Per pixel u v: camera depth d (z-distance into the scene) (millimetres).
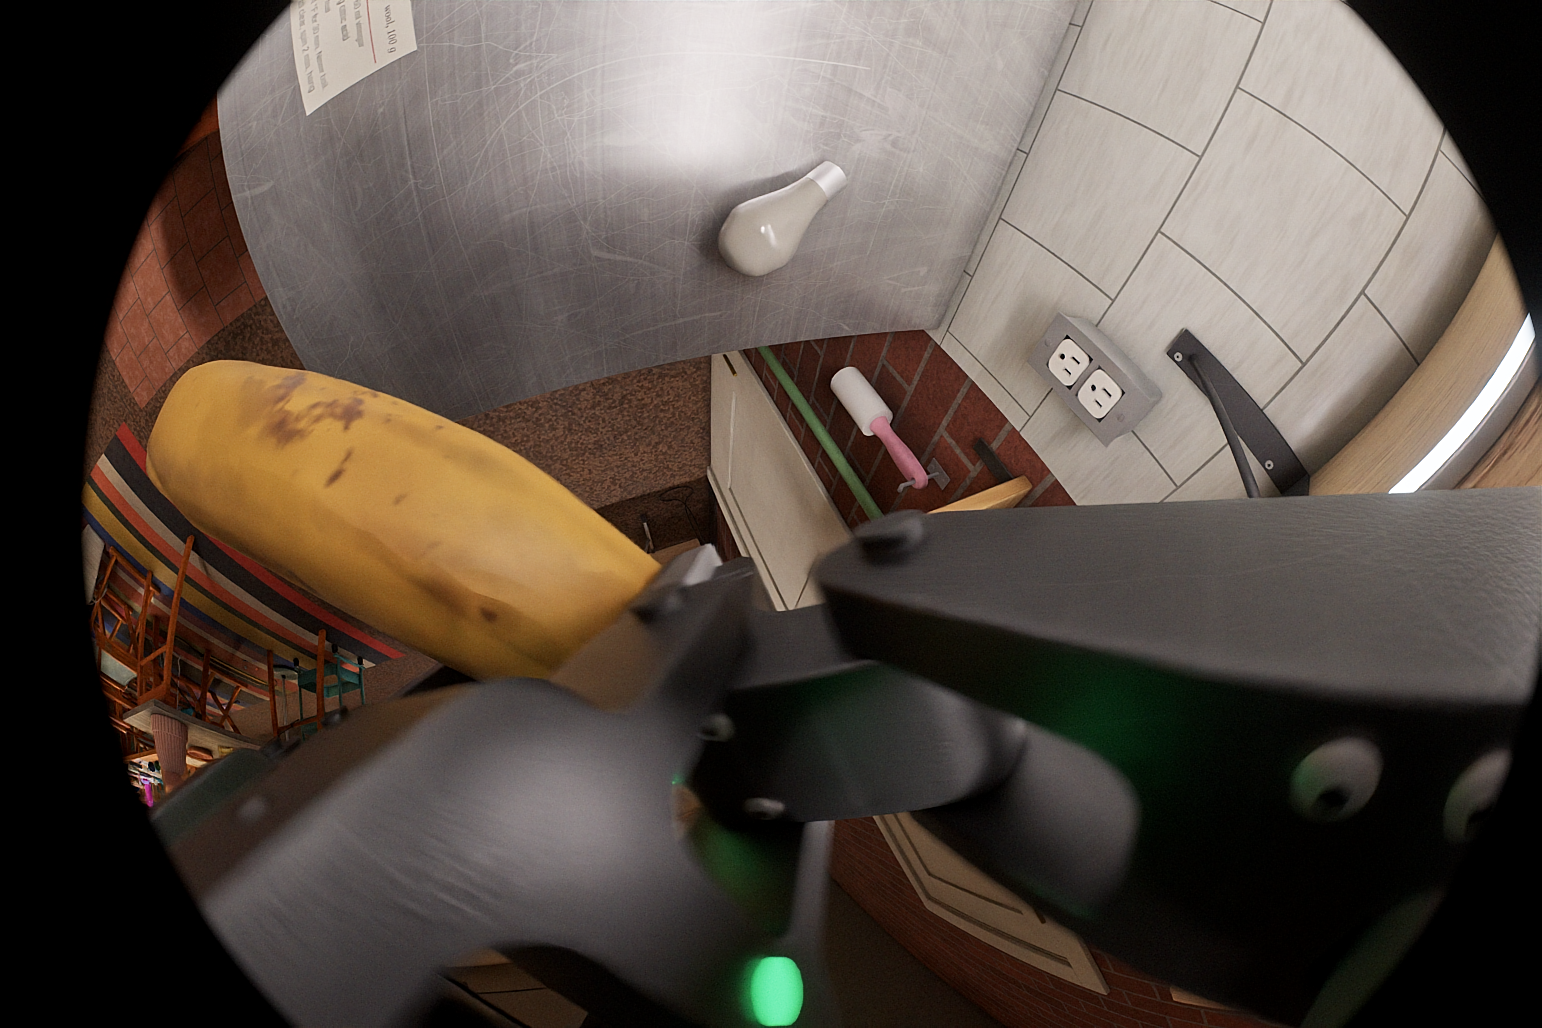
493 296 217
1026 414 409
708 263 287
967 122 248
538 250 211
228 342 300
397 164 106
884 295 396
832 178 241
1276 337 169
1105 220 253
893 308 417
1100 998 385
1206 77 107
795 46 163
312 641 1207
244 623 774
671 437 1667
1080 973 432
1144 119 174
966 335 445
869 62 185
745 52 157
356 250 125
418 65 66
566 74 125
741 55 159
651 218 235
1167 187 192
